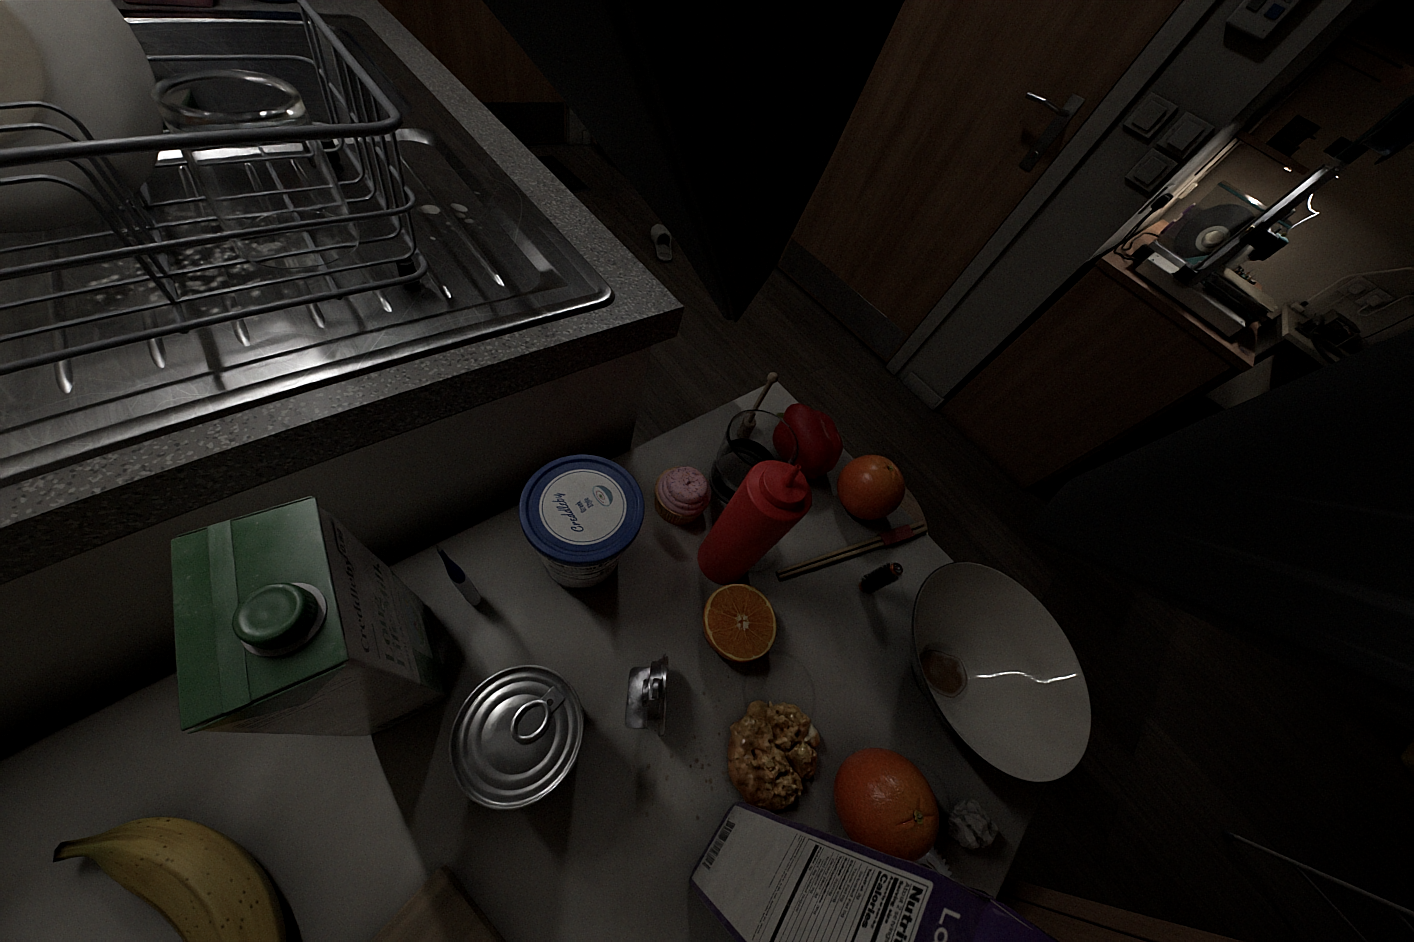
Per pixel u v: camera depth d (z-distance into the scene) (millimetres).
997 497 1718
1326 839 1251
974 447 1855
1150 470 58
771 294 2102
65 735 263
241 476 249
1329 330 1765
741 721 367
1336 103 1601
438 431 327
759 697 392
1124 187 1182
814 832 225
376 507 346
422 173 425
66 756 258
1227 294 1205
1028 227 1393
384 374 283
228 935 217
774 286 2149
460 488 399
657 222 2208
